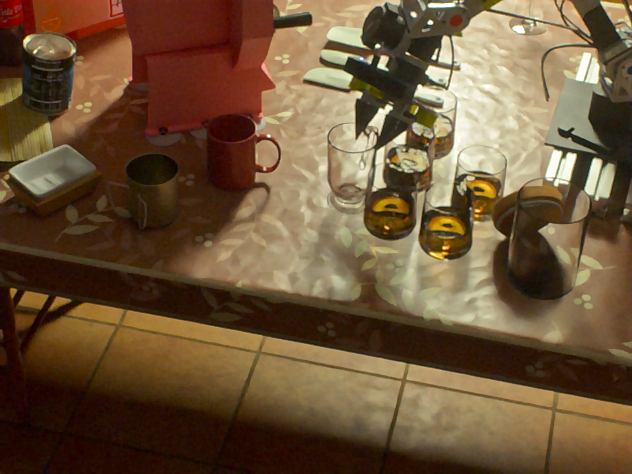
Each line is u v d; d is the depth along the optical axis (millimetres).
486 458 2717
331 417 2788
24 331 2953
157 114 2238
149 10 2134
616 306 1971
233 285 1971
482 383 2875
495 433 2769
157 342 2939
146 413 2781
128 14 2278
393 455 2715
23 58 2246
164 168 2086
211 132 2142
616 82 2145
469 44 2506
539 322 1935
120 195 2134
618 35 2095
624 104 2171
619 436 2773
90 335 2949
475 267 2028
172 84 2210
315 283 1983
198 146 2239
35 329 2712
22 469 2660
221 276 1986
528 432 2773
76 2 2427
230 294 1968
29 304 3018
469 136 2284
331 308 1939
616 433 2779
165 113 2241
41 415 2769
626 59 2120
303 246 2052
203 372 2874
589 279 2015
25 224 2067
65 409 2783
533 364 1930
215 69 2217
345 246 2056
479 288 1991
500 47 2501
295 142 2255
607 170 2154
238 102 2271
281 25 2202
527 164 2228
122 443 2718
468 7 2016
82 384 2838
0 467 2663
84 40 2476
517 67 2451
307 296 1958
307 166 2206
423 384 2869
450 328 1915
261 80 2258
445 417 2798
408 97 2012
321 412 2798
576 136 2201
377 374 2887
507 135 2289
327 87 2383
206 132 2116
